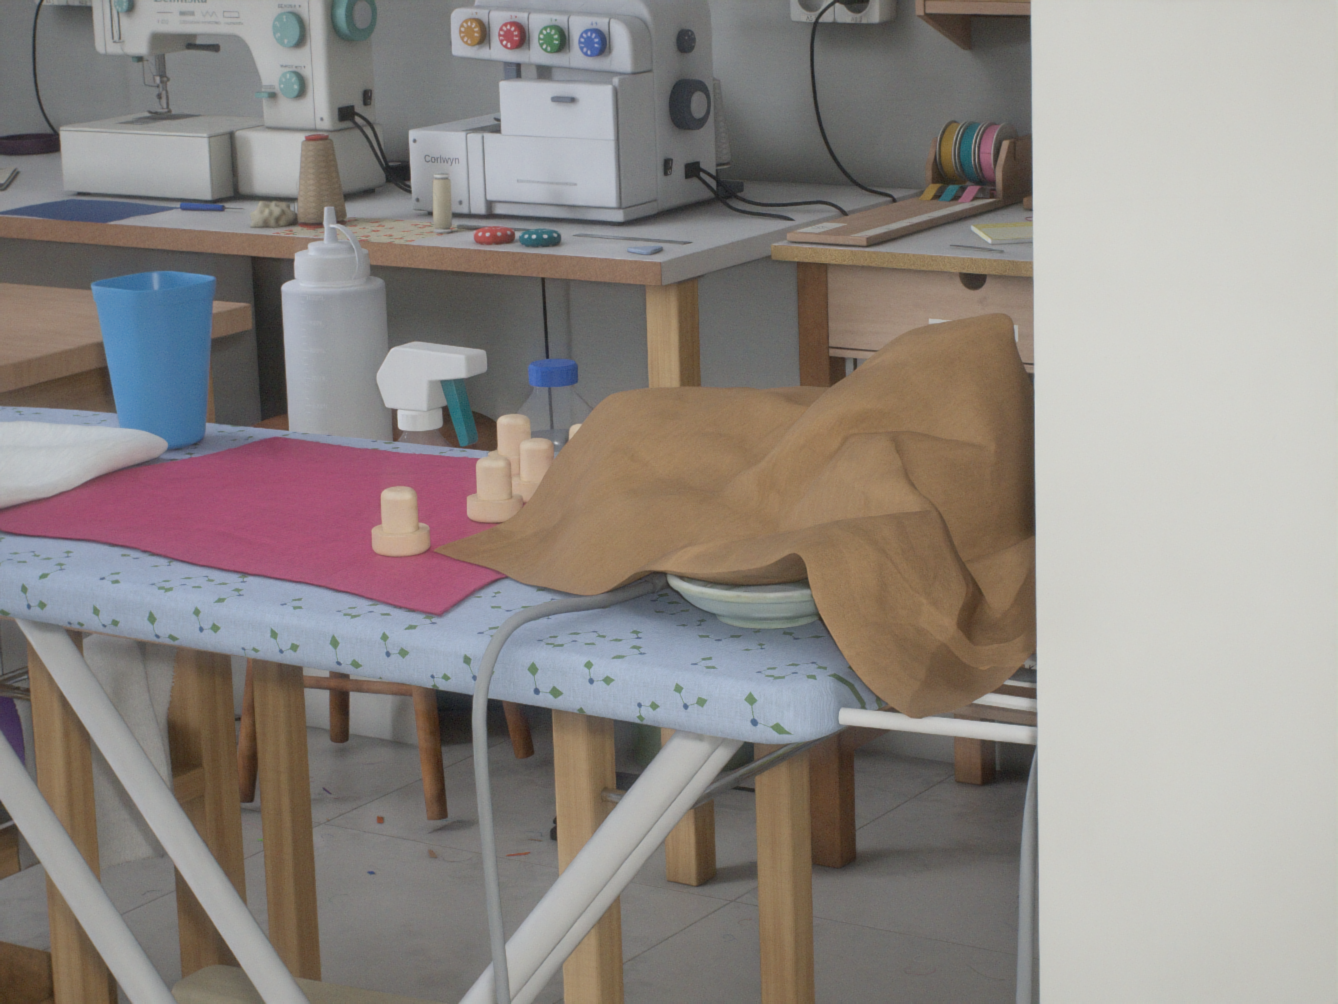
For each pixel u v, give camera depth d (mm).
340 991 2530
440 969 3658
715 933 3738
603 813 2178
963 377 1668
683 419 1740
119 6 4345
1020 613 1587
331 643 1623
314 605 1645
